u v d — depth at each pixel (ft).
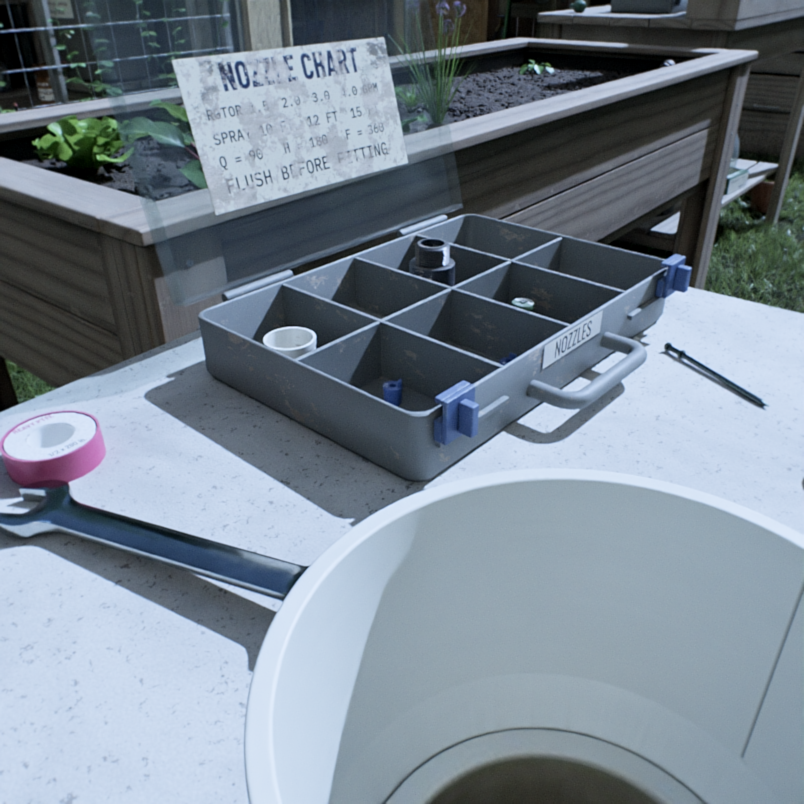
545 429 1.481
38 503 1.294
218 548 1.108
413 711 0.426
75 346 3.054
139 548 1.125
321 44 1.855
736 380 1.645
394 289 1.863
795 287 8.419
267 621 1.058
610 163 4.824
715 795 0.403
